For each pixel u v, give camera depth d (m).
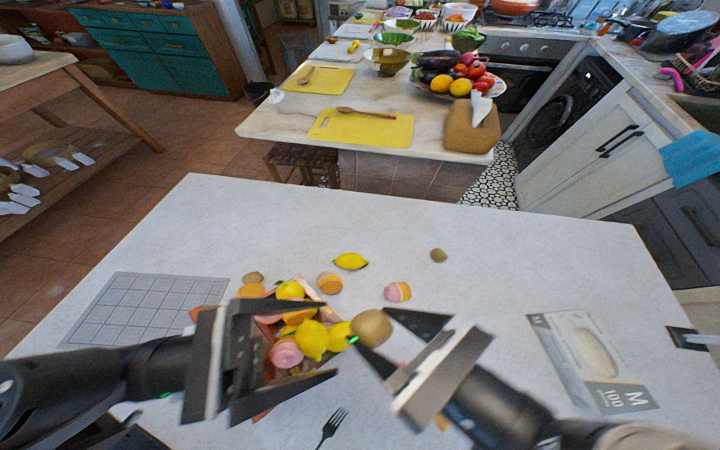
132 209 1.668
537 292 0.598
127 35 2.051
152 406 0.446
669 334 0.543
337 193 0.790
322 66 1.068
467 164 0.778
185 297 0.568
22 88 1.248
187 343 0.202
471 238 0.693
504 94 1.853
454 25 1.360
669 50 1.214
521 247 0.678
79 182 1.566
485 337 0.186
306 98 0.894
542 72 1.666
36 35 2.320
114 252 0.639
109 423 0.194
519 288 0.603
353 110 0.810
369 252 0.657
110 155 1.732
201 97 2.618
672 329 0.541
